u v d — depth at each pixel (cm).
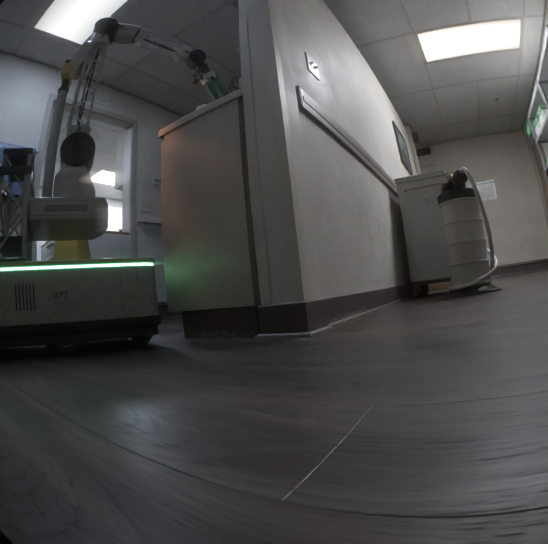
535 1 171.8
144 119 334.8
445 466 17.5
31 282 79.0
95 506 14.5
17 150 85.6
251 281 107.4
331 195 134.8
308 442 25.4
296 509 15.7
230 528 13.9
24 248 85.5
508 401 24.8
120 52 242.4
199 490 18.2
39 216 91.7
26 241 86.7
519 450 16.2
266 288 104.0
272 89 104.5
